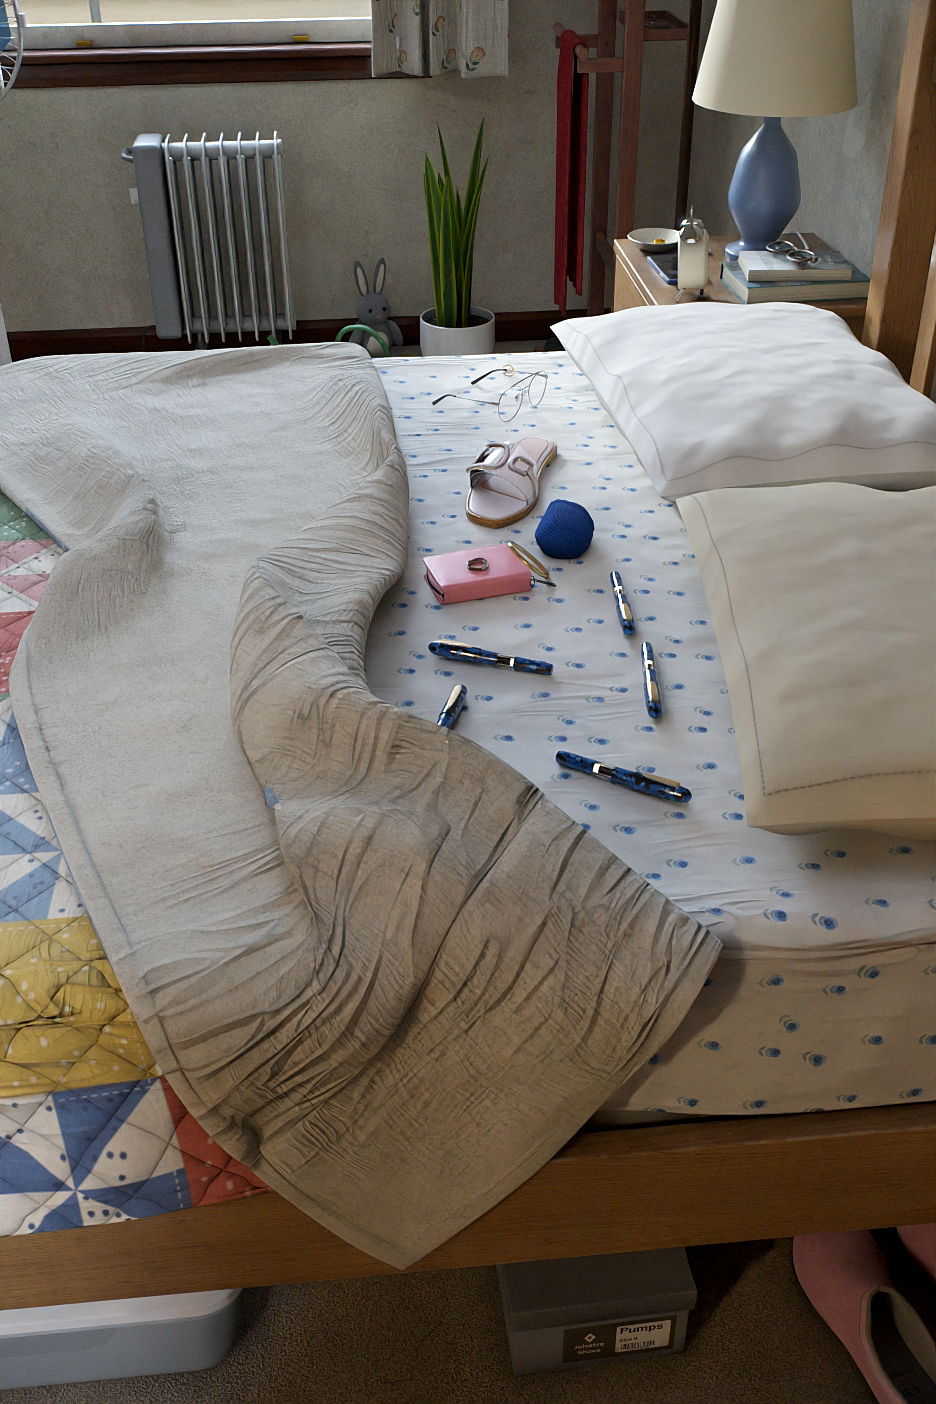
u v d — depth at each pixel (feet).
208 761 4.326
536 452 6.265
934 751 3.858
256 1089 3.556
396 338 12.850
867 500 5.035
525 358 7.360
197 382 6.986
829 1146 4.035
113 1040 3.599
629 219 11.337
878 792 3.830
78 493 5.773
